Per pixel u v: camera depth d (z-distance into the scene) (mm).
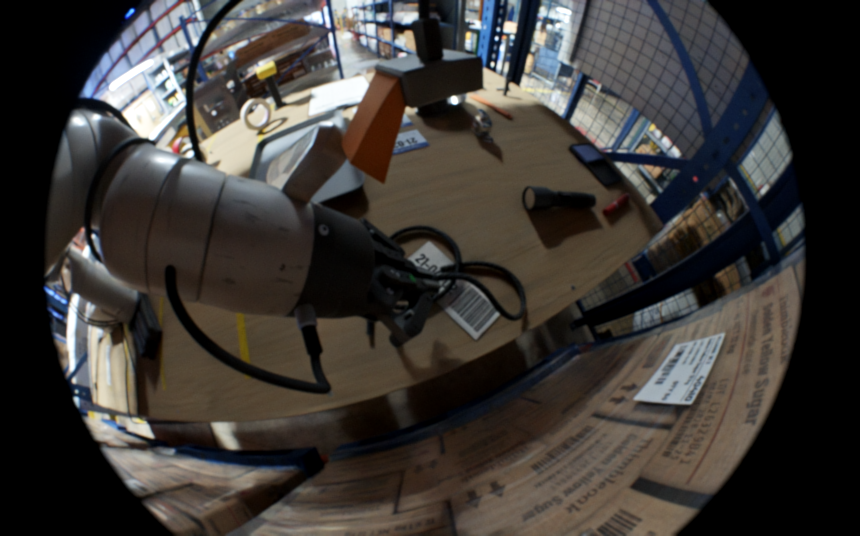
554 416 337
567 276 308
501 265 318
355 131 84
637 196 411
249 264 73
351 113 535
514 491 169
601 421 221
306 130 498
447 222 352
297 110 580
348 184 390
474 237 340
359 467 414
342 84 660
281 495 320
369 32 3206
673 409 113
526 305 289
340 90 627
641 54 272
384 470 376
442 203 371
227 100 1020
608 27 304
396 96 68
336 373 244
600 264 318
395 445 541
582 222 360
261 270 78
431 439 529
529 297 294
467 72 66
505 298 294
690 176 249
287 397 222
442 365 253
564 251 330
